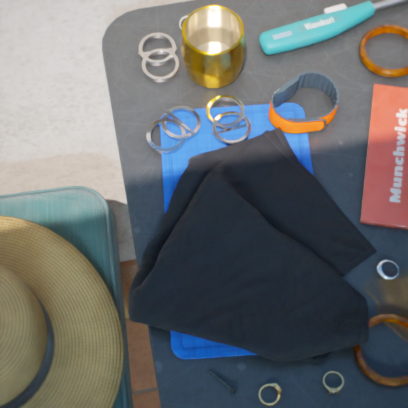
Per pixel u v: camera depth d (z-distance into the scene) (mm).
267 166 968
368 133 995
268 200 945
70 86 1222
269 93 1021
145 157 985
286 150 975
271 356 860
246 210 918
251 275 902
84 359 1135
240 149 972
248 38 1057
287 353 859
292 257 907
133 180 972
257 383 868
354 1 1081
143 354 1634
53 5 1080
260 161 969
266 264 905
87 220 1238
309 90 1023
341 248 929
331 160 980
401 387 864
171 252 901
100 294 1177
